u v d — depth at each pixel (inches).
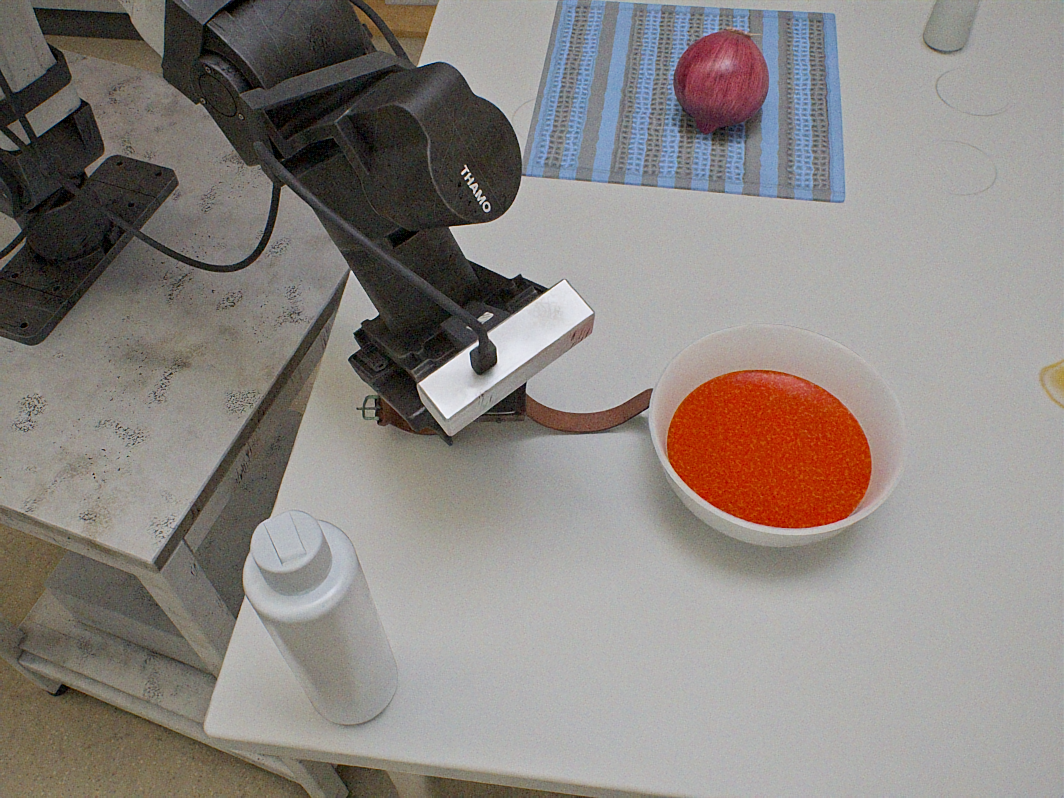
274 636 17.42
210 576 43.97
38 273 30.86
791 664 21.67
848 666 21.62
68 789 48.32
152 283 31.05
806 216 29.74
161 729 49.94
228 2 17.22
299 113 19.54
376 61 18.36
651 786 20.23
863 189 30.37
